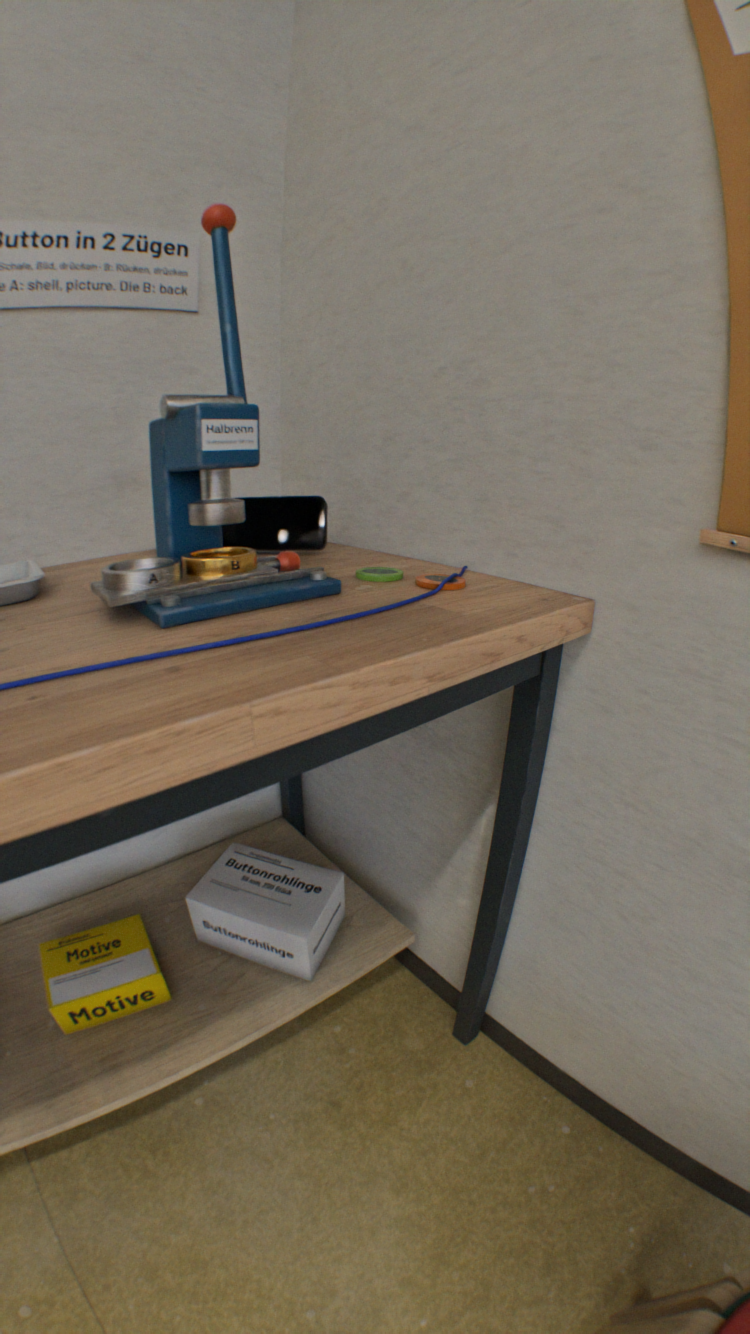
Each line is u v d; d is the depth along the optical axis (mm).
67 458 748
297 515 780
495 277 539
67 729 266
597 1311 365
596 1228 504
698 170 312
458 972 939
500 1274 456
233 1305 402
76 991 666
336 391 826
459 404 643
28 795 231
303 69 636
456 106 470
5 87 395
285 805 1235
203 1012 741
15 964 764
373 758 992
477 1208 571
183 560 522
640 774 566
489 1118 733
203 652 384
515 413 583
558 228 454
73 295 646
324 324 805
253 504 778
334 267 747
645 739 553
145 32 468
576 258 454
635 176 363
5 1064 573
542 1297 407
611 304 446
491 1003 878
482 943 776
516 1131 703
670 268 383
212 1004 758
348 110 603
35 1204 486
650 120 317
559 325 501
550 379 533
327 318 795
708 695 483
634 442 480
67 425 729
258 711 312
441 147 516
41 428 703
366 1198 597
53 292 623
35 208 545
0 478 686
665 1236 458
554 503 577
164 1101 739
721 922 502
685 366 411
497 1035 877
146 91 542
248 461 491
